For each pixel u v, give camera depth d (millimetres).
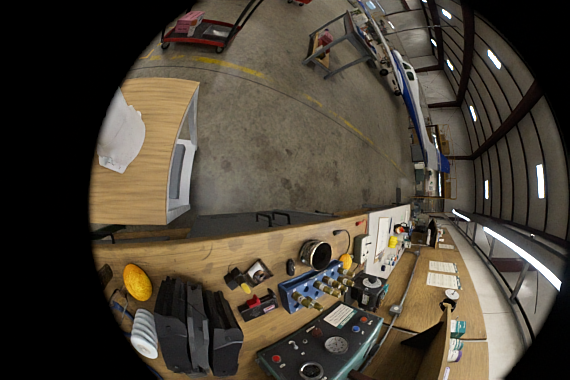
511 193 3033
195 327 71
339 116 2003
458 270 1080
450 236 2405
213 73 544
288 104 1266
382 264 1049
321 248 378
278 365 201
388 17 3925
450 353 176
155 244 109
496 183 4635
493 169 4833
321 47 1109
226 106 771
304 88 1398
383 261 1062
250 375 179
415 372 244
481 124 5004
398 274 1305
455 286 838
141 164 110
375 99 3410
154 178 158
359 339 325
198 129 637
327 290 340
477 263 1086
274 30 756
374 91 3411
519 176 2180
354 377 211
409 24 3967
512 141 2175
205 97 591
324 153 1781
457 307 583
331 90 1810
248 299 257
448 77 7197
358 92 2540
